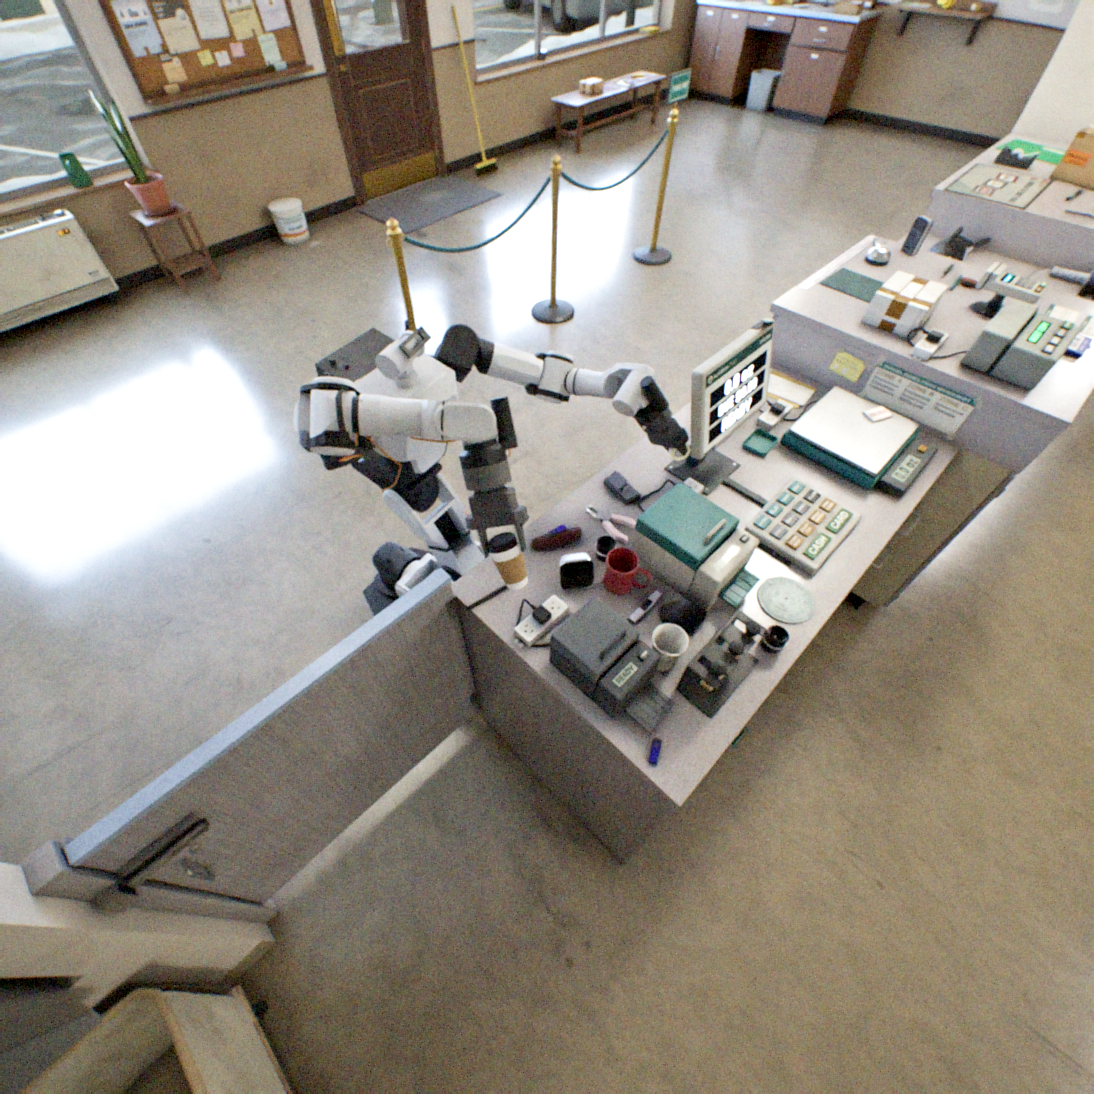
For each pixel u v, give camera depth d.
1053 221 2.243
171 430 3.247
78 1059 1.153
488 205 5.165
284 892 1.784
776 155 5.815
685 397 3.303
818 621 1.338
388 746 1.647
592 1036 1.547
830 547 1.438
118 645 2.364
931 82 5.831
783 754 2.009
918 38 5.714
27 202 3.693
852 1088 1.467
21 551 2.705
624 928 1.700
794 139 6.115
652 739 1.175
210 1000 1.336
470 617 1.431
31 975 0.953
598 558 1.464
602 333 3.754
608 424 3.166
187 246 4.459
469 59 5.181
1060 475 2.833
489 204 5.179
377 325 3.896
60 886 0.963
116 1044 1.231
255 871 1.501
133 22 3.535
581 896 1.756
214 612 2.455
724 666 1.114
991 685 2.147
